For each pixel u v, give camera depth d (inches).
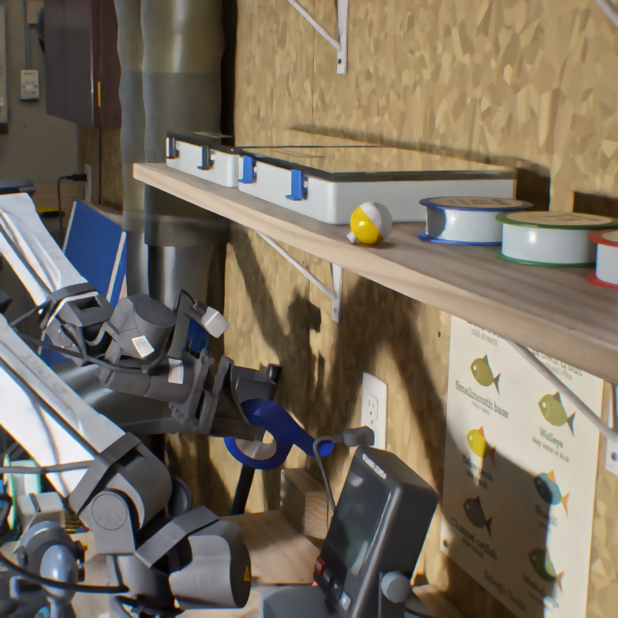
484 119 47.48
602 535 41.32
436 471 53.10
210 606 40.36
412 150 53.69
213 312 59.62
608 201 39.98
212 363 60.11
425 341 53.46
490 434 48.21
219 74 76.03
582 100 41.09
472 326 49.15
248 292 77.24
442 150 50.97
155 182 58.14
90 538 64.45
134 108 82.70
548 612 44.77
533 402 44.99
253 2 73.29
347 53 60.03
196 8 73.38
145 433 80.25
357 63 58.93
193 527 40.60
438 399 52.55
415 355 54.50
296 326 69.11
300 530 66.12
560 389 38.70
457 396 50.71
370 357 59.32
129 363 58.79
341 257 36.42
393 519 40.84
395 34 54.71
